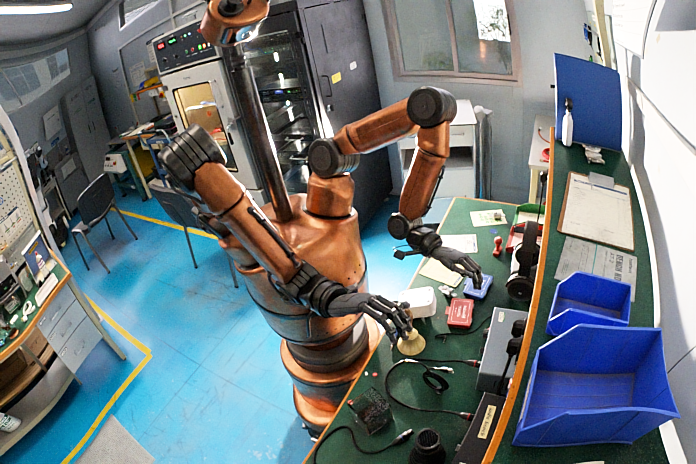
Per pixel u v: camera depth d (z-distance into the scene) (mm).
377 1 2153
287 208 1056
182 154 552
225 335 2159
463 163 2087
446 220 1525
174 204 2137
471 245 1371
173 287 2622
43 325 1403
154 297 2562
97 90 4459
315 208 1044
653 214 705
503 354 862
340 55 2066
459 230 1457
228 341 2116
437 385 942
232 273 2453
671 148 489
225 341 2119
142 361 2052
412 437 831
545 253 731
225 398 1784
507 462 406
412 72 2440
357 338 1285
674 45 471
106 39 3646
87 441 1434
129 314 2444
